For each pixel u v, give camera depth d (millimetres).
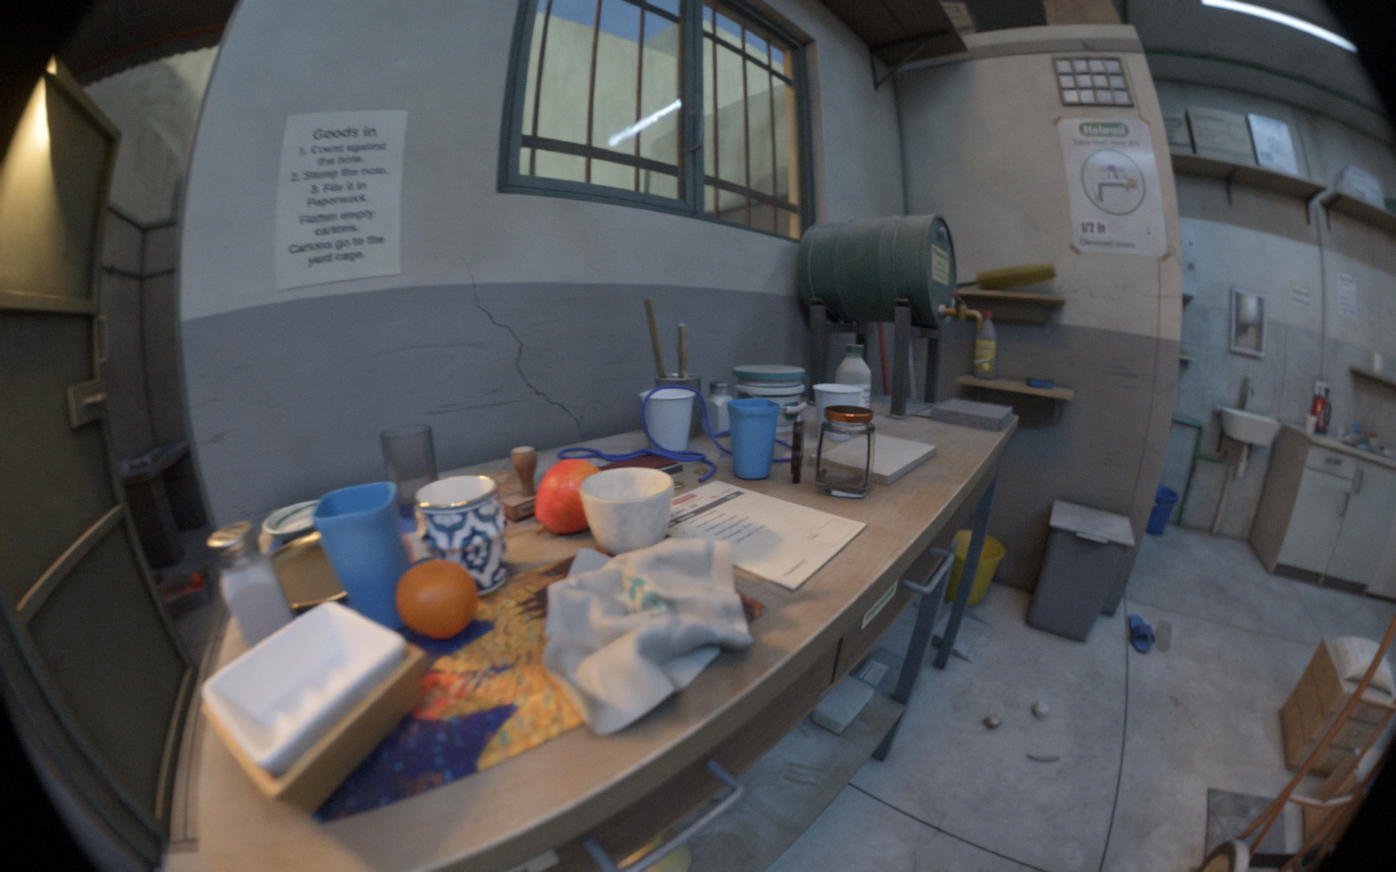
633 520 345
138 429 1228
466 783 147
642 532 353
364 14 323
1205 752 445
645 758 179
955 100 1326
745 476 573
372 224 466
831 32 1116
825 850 652
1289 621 597
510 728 187
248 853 52
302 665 160
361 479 523
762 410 544
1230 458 1423
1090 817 500
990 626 1343
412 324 546
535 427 724
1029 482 1474
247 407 381
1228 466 1438
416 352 559
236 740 87
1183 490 1723
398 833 107
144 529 1033
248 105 258
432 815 123
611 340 801
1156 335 995
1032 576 1488
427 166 499
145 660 424
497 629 269
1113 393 1166
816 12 1043
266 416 404
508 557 371
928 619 766
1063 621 1185
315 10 260
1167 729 611
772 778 670
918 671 793
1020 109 1143
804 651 266
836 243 995
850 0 1010
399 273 514
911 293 898
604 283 766
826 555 376
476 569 296
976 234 1453
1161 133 741
